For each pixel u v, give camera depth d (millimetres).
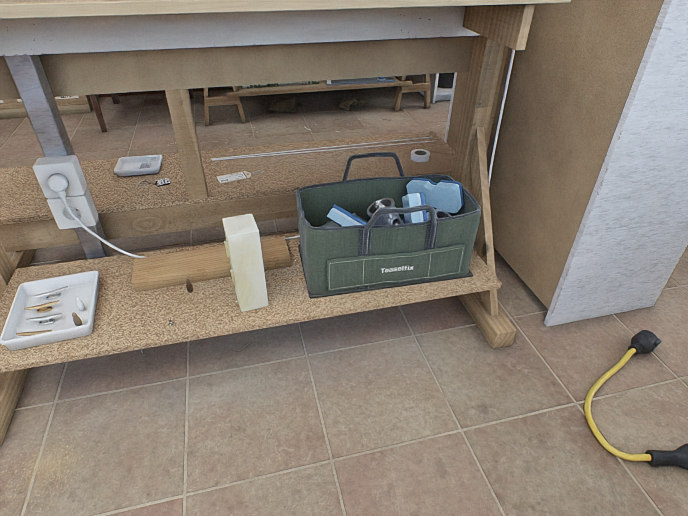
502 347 1261
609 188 1064
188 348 1246
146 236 1667
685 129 1016
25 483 947
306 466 985
